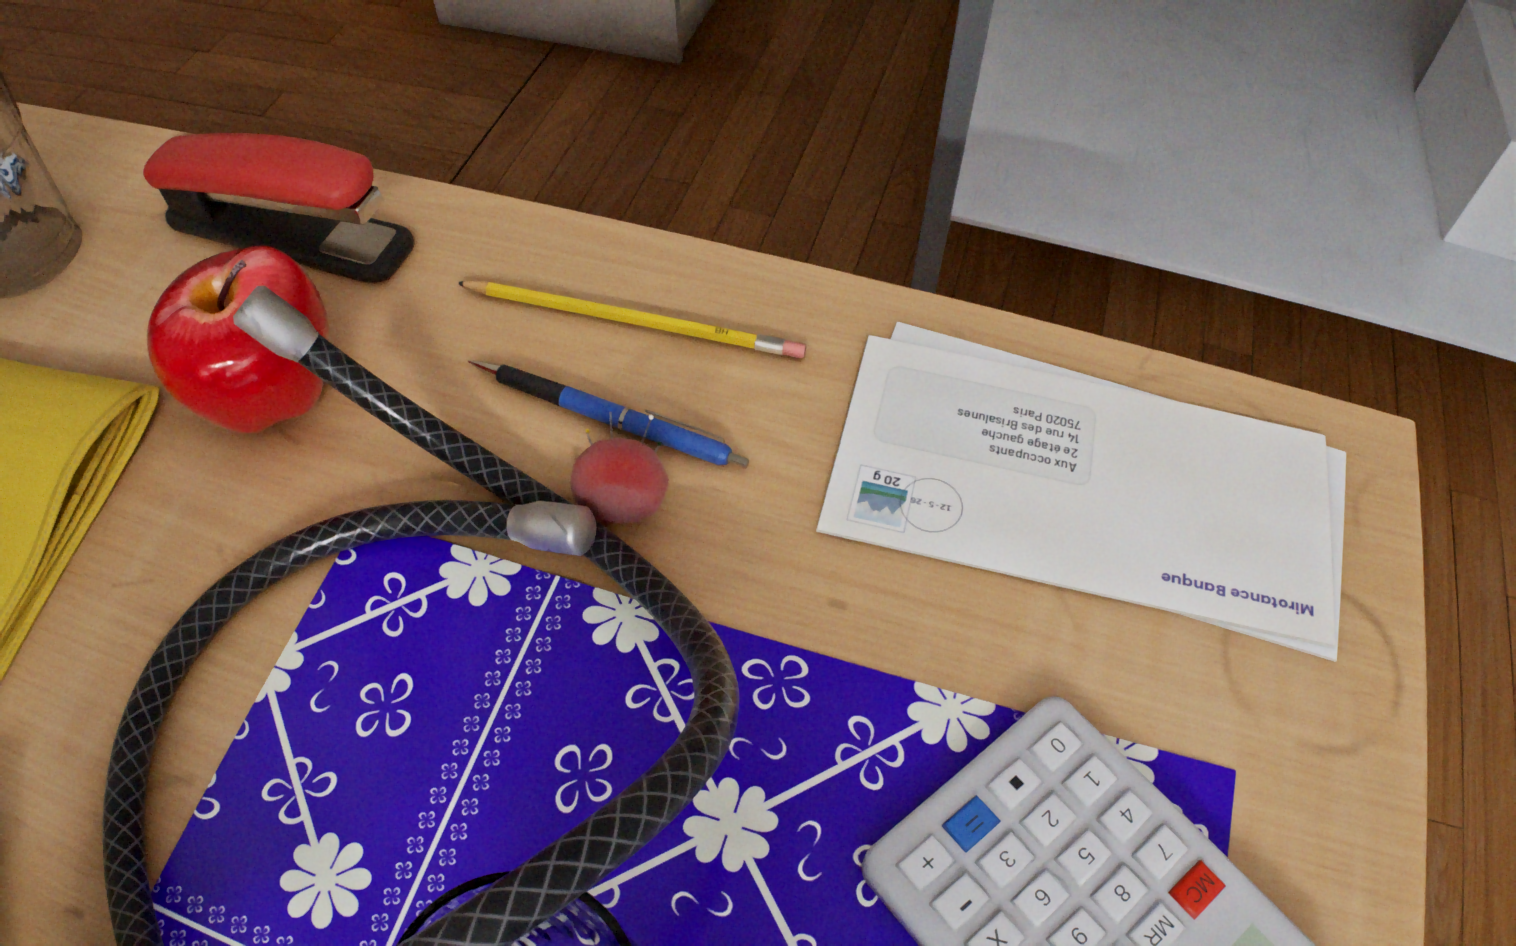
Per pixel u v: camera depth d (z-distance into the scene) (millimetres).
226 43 1837
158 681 364
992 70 1422
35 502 396
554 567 408
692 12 1798
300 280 412
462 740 368
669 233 511
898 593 404
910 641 393
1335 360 1438
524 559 410
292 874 339
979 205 1265
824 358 469
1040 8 1517
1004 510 423
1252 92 1418
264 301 374
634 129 1683
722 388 458
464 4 1801
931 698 380
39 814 347
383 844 346
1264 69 1452
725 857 347
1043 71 1425
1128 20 1508
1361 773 364
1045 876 328
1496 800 1082
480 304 484
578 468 395
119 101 1745
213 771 359
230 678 379
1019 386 458
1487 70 1201
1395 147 1364
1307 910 337
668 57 1777
